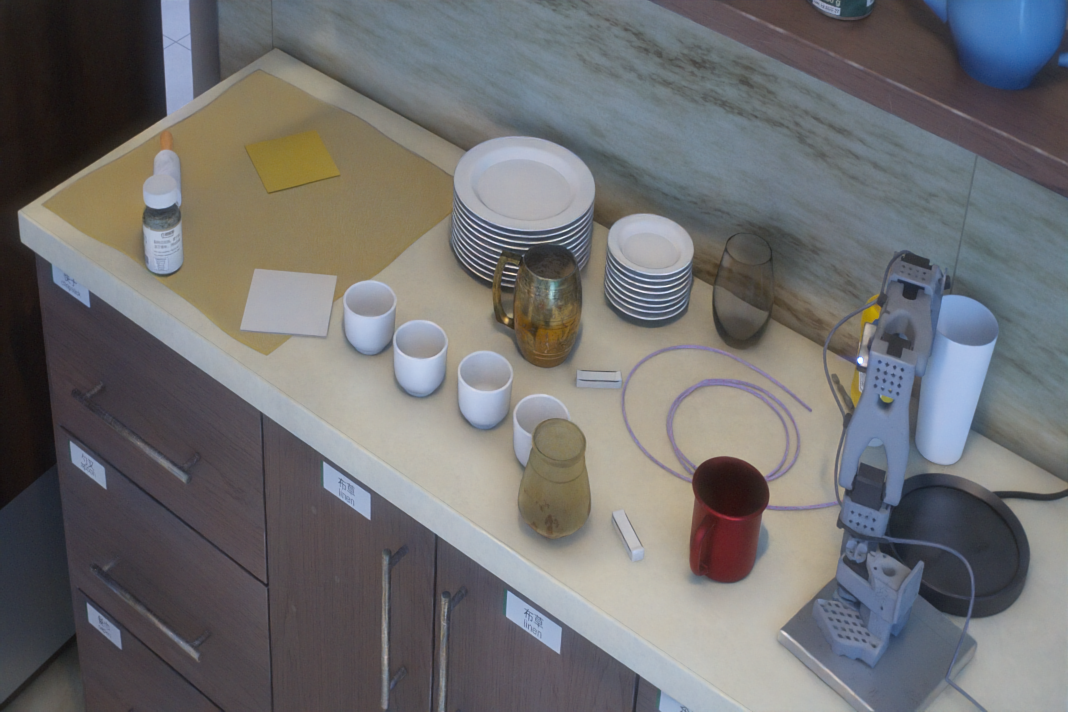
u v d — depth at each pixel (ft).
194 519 7.218
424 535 6.218
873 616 5.481
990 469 6.357
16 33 7.721
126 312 6.859
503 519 5.947
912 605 5.703
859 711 5.386
